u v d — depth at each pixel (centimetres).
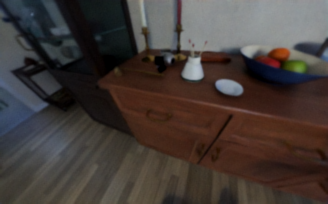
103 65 51.8
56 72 69.9
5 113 158.5
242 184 73.1
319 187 38.3
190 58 33.0
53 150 104.3
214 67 43.8
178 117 39.3
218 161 55.0
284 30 41.8
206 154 52.9
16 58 123.8
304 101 25.2
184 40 62.4
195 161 66.4
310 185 38.8
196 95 30.7
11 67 121.0
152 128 55.5
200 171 83.6
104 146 106.5
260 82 33.4
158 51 66.0
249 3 40.9
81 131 122.5
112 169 89.0
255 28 45.7
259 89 30.6
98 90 62.8
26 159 96.8
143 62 53.4
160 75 39.5
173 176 82.5
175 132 48.1
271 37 45.4
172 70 44.0
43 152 102.7
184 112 36.9
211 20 50.6
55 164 92.9
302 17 36.7
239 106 26.1
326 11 32.7
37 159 96.8
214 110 28.4
